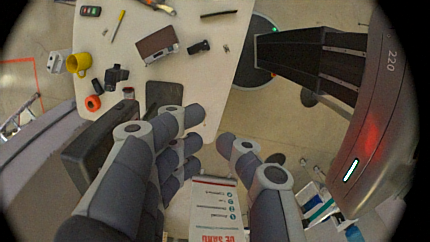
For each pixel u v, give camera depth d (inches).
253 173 3.88
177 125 4.07
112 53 18.93
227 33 18.05
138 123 3.24
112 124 7.52
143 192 2.08
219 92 22.77
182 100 23.47
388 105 2.48
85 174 5.19
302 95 50.86
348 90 10.14
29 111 41.41
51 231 16.14
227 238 47.96
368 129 3.53
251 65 37.33
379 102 2.87
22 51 34.13
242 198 87.01
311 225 56.14
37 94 45.67
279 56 23.48
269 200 2.83
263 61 31.60
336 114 55.44
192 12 16.46
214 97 23.21
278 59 24.13
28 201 12.05
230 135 5.52
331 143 64.90
